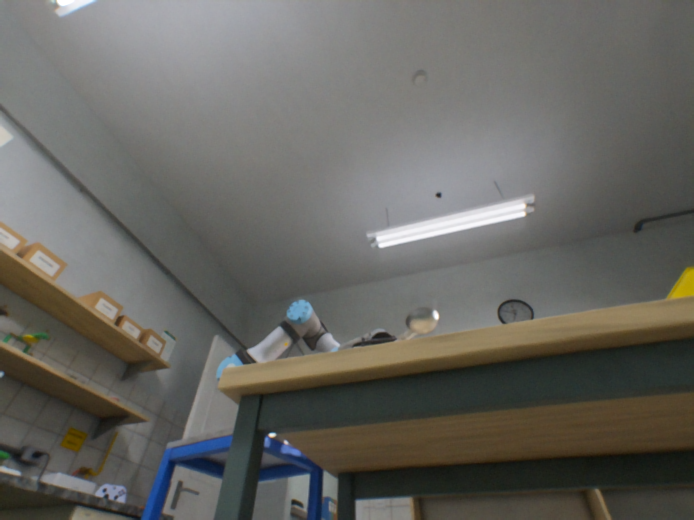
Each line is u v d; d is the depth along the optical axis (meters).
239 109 2.452
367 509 2.369
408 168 2.772
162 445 2.425
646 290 2.795
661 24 2.076
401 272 3.638
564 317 0.491
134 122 2.527
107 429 1.989
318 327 1.084
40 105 2.116
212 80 2.317
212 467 0.993
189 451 0.874
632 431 0.706
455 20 2.065
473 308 3.162
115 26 2.109
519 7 2.019
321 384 0.572
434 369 0.532
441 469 0.893
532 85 2.318
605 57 2.199
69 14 2.071
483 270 3.408
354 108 2.440
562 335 0.475
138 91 2.373
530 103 2.401
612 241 3.186
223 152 2.689
